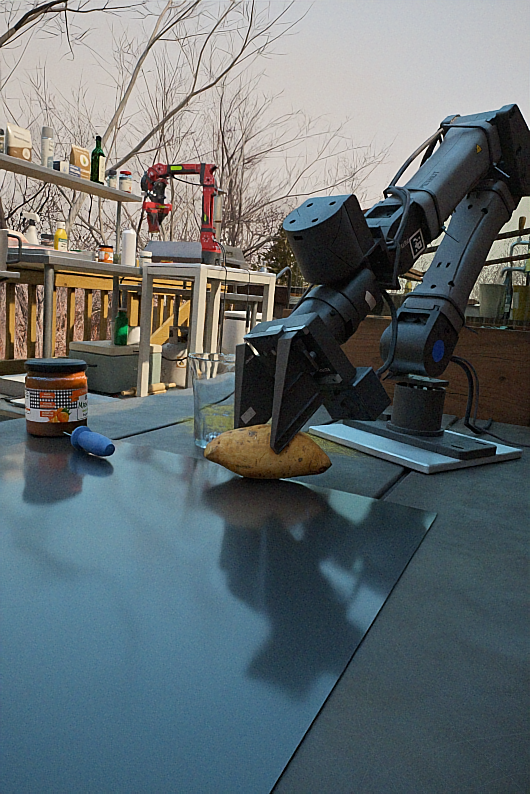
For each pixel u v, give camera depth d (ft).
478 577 1.249
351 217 1.780
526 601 1.160
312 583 1.147
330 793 0.664
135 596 1.043
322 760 0.712
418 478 1.959
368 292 1.899
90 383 10.212
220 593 1.078
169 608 1.013
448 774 0.706
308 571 1.197
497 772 0.716
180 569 1.159
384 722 0.786
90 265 8.193
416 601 1.123
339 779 0.685
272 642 0.937
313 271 1.820
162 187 9.167
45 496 1.492
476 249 2.320
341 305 1.837
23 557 1.154
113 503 1.483
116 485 1.620
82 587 1.059
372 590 1.139
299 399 1.744
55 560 1.153
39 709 0.748
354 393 1.868
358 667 0.901
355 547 1.336
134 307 14.922
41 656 0.854
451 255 2.335
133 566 1.155
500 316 7.358
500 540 1.469
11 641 0.884
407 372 2.318
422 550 1.366
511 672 0.922
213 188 8.953
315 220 1.749
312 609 1.049
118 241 11.567
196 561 1.199
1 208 47.029
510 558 1.363
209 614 1.004
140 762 0.678
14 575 1.081
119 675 0.827
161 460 1.896
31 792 0.626
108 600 1.022
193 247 11.747
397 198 2.082
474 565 1.308
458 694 0.857
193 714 0.762
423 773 0.705
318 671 0.873
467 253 2.310
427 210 2.026
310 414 1.764
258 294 17.248
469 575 1.255
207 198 8.979
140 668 0.846
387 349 2.300
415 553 1.346
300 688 0.831
